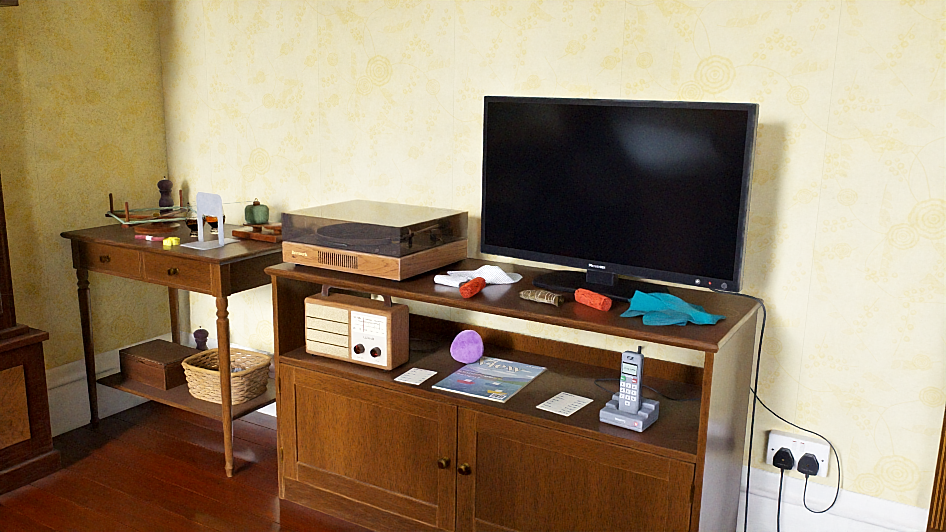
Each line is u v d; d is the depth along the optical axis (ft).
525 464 6.641
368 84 8.646
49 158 9.065
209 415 8.669
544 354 7.984
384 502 7.461
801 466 6.871
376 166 8.784
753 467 7.282
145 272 8.642
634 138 6.593
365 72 8.638
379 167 8.767
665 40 7.005
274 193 9.600
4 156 8.632
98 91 9.477
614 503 6.292
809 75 6.486
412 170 8.559
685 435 6.200
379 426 7.361
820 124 6.509
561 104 6.908
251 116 9.567
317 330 7.685
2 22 8.440
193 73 9.919
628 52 7.185
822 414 6.900
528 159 7.178
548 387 7.129
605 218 6.857
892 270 6.435
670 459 5.965
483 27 7.851
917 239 6.308
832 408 6.851
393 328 7.334
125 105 9.807
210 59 9.735
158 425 9.820
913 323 6.427
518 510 6.757
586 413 6.579
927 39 6.042
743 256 6.298
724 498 6.663
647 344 7.582
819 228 6.651
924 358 6.432
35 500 8.029
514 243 7.408
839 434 6.859
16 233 8.849
